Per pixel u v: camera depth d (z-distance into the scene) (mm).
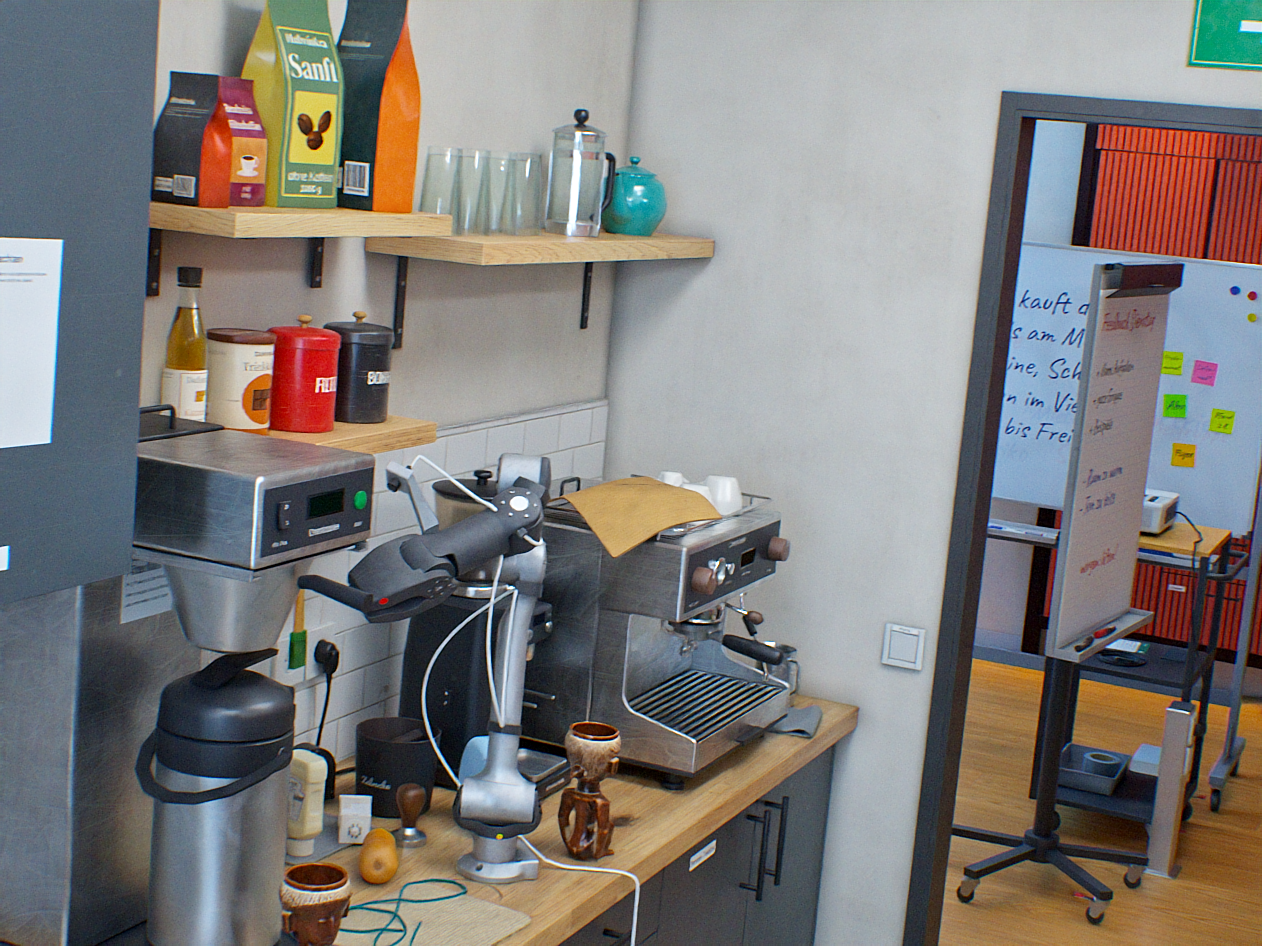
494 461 3690
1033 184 8185
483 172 3510
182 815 2361
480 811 2852
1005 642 8434
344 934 2613
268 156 2773
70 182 2027
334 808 3099
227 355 2721
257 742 2359
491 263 3125
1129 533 5670
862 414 3889
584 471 4059
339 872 2320
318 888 2260
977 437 3785
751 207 3941
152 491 2275
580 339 3972
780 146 3902
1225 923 5492
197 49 2726
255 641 2357
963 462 3801
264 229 2589
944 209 3776
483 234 3340
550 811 3176
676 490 3371
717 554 3384
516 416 3743
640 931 3145
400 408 3367
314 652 3194
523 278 3708
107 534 2164
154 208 2581
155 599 2468
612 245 3524
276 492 2240
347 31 2968
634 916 2950
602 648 3341
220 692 2361
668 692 3595
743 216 3950
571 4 3723
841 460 3917
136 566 2423
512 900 2793
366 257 3199
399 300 3300
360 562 2586
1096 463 5280
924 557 3866
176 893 2377
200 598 2320
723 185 3961
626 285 4074
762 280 3947
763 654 3451
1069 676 5550
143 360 2718
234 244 2869
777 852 3622
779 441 3968
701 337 4016
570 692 3376
